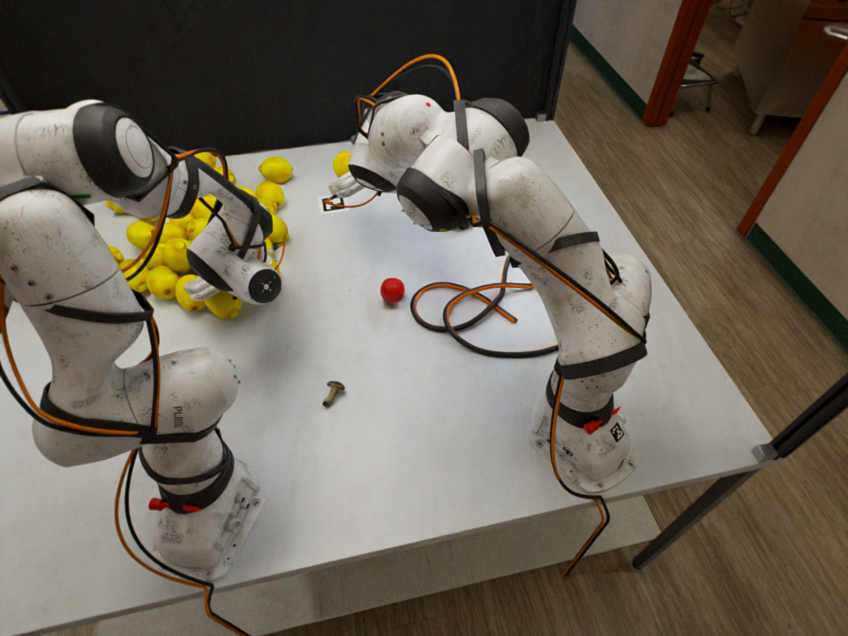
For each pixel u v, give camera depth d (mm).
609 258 785
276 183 1594
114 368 703
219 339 1221
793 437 967
